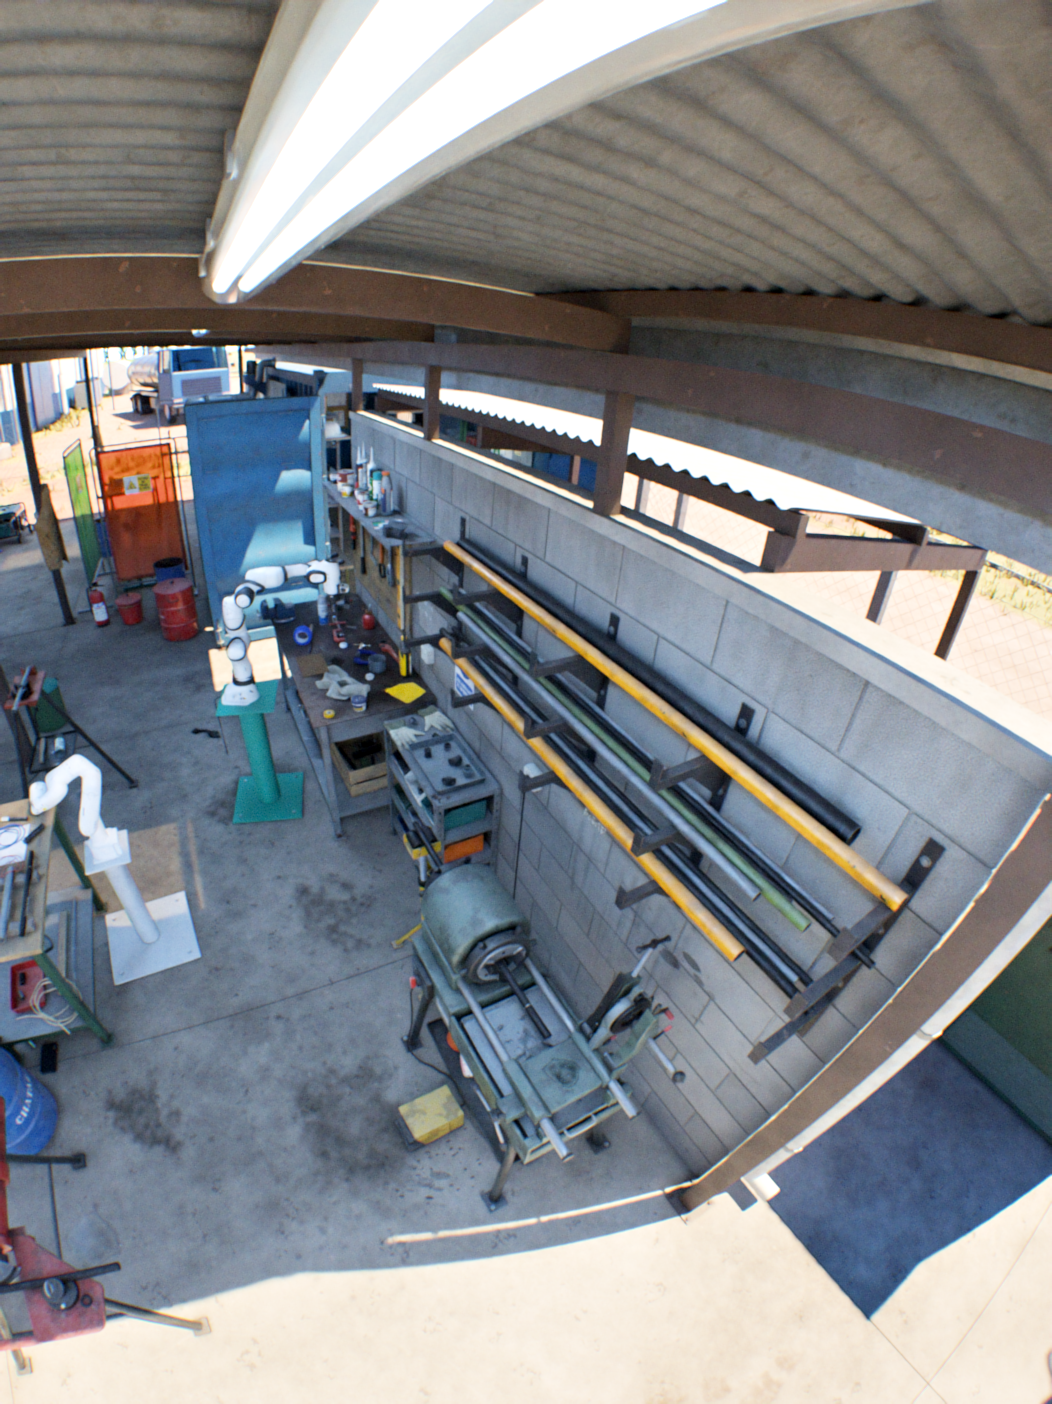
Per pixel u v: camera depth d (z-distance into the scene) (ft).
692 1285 4.963
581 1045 5.373
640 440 7.242
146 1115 6.150
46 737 10.841
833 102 0.976
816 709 3.932
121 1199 5.079
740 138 1.362
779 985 4.167
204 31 0.872
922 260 1.837
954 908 3.125
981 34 0.542
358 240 3.464
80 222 2.533
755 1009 4.924
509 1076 4.981
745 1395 3.713
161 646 17.236
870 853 3.679
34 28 0.682
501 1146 4.771
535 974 6.127
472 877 6.284
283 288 3.346
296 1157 6.112
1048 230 1.191
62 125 1.218
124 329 6.065
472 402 9.688
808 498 5.083
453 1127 6.640
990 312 2.149
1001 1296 4.067
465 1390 3.871
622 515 5.708
